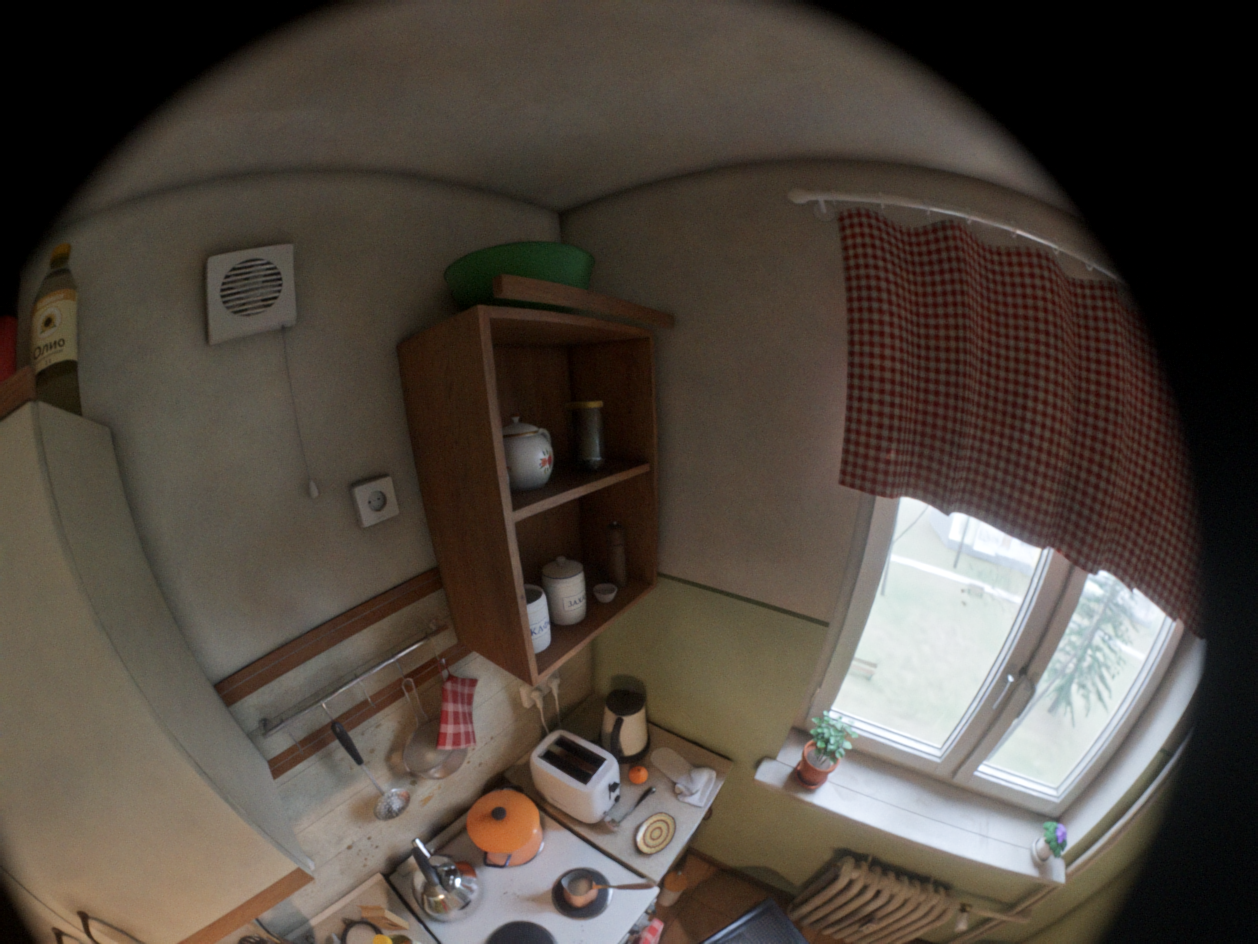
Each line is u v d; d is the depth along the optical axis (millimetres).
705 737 1179
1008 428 293
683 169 445
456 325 449
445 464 609
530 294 404
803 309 506
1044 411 213
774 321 557
